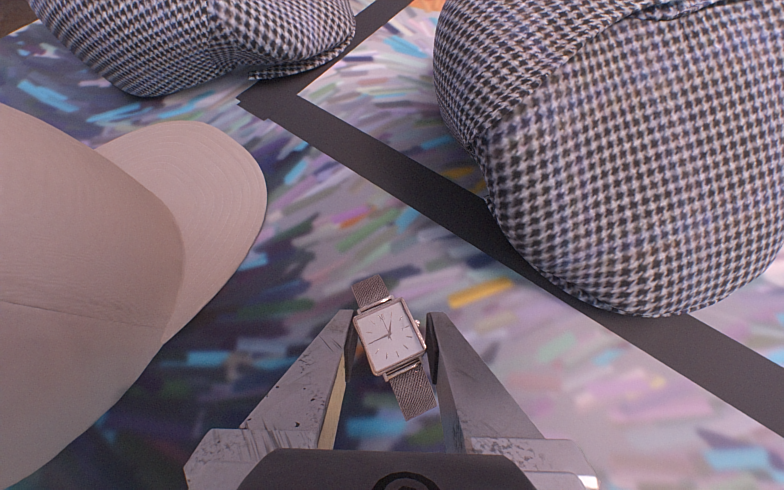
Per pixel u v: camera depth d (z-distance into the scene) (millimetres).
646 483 143
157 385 171
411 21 314
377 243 204
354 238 206
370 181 226
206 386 170
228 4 212
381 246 203
